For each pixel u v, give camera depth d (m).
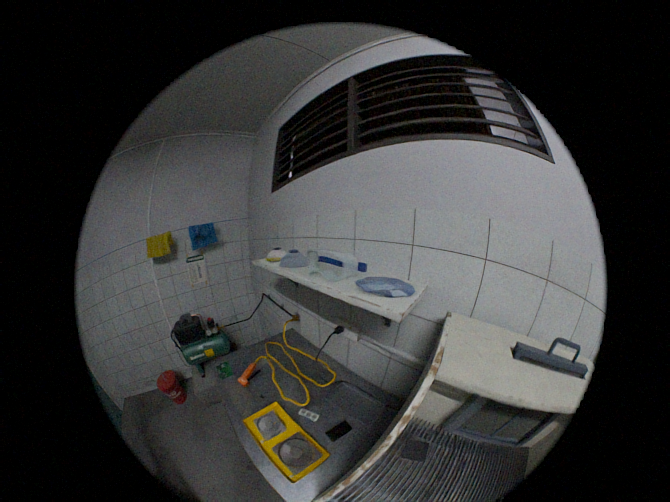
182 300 0.952
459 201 0.256
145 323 0.600
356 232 0.486
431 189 0.293
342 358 0.706
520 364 0.108
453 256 0.305
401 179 0.336
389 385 0.537
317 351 0.803
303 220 0.661
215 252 1.145
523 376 0.085
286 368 0.664
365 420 0.423
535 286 0.152
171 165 0.454
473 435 0.169
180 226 0.792
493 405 0.153
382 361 0.537
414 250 0.373
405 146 0.287
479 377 0.124
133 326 0.463
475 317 0.288
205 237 0.955
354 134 0.375
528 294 0.171
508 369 0.113
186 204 0.767
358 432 0.377
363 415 0.445
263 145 0.841
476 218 0.238
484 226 0.229
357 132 0.381
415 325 0.418
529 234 0.143
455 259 0.303
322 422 0.416
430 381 0.150
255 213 1.104
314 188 0.568
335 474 0.220
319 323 0.762
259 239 1.111
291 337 0.906
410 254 0.384
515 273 0.194
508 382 0.094
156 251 0.589
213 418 0.710
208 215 0.982
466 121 0.140
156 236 0.560
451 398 0.250
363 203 0.441
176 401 0.606
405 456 0.200
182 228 0.815
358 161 0.401
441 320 0.359
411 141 0.268
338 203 0.507
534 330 0.155
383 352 0.524
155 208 0.513
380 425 0.398
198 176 0.743
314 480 0.193
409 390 0.472
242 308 1.503
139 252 0.487
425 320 0.393
